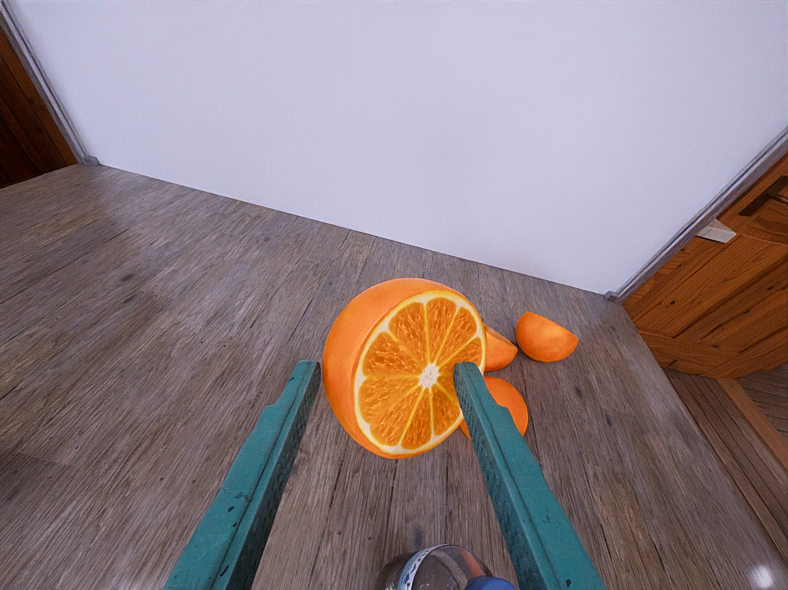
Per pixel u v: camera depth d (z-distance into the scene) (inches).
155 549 10.51
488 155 21.78
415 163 23.03
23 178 64.38
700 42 16.13
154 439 12.89
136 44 20.62
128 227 22.31
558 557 2.76
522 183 22.74
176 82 21.87
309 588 10.56
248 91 21.49
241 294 19.75
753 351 58.67
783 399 66.10
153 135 25.01
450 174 23.17
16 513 10.48
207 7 18.59
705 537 14.42
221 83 21.42
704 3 15.17
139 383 14.43
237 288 20.06
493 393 15.04
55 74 22.90
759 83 16.85
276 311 19.30
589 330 24.24
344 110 21.30
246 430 13.86
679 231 23.18
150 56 20.98
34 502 10.76
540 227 24.94
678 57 16.67
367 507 12.62
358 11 17.55
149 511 11.19
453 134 21.21
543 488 3.43
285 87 20.92
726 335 56.72
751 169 19.22
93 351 15.11
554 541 2.89
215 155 25.32
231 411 14.33
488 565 12.01
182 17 19.14
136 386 14.30
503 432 4.18
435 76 19.08
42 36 21.24
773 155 18.38
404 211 26.00
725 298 51.00
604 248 25.29
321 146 23.33
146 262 20.15
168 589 2.47
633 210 22.75
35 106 57.01
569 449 16.35
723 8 15.18
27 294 16.69
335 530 11.86
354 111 21.24
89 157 27.03
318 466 13.37
